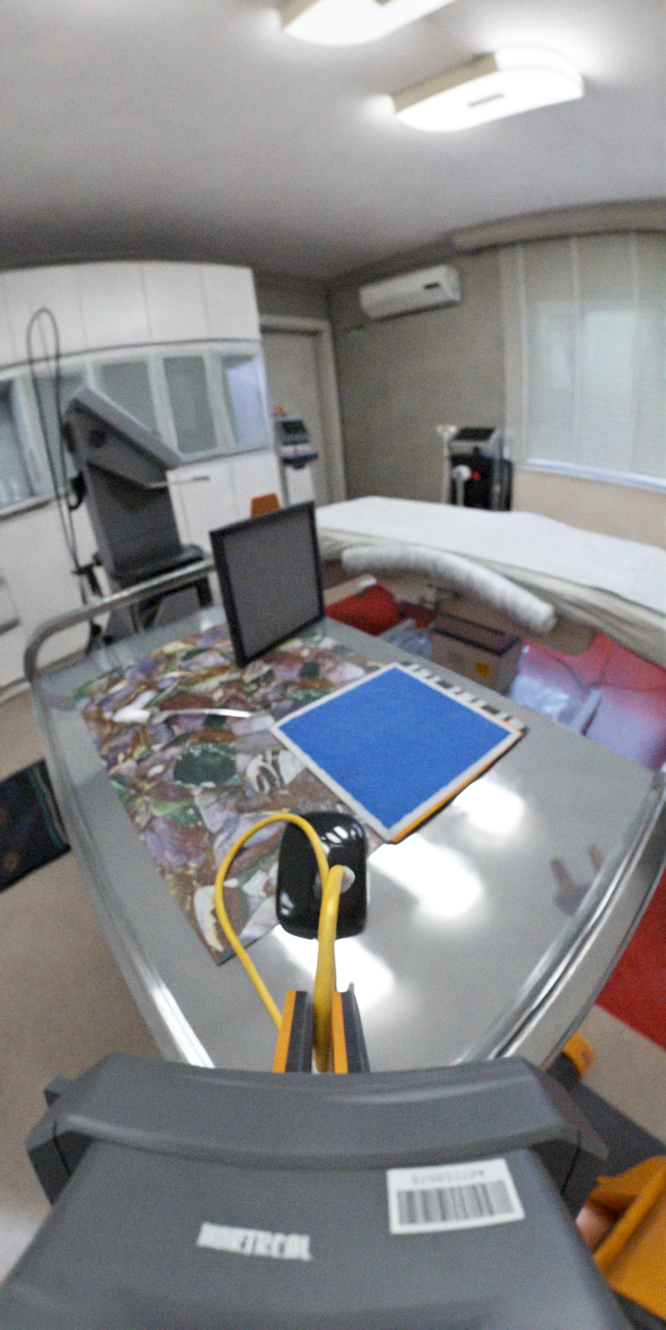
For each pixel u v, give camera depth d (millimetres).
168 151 851
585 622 879
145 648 710
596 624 847
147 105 557
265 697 542
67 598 2089
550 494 2383
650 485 1951
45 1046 701
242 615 583
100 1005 805
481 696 497
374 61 435
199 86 514
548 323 1838
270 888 318
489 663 1409
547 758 398
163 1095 57
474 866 313
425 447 3118
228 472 2418
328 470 3906
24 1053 677
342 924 274
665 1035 558
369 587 2770
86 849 334
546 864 301
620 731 1380
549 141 704
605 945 164
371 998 239
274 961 269
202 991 251
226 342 2029
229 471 2420
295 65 459
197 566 770
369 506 1681
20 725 1861
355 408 3409
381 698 502
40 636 633
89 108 494
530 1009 154
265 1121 53
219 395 2144
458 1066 65
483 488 2445
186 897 316
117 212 1225
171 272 1593
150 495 903
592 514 2225
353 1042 91
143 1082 60
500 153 870
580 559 982
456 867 315
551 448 2302
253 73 485
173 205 1290
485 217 1501
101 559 1052
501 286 1918
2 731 1834
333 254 2187
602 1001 675
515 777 384
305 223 1688
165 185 1097
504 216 1443
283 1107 56
